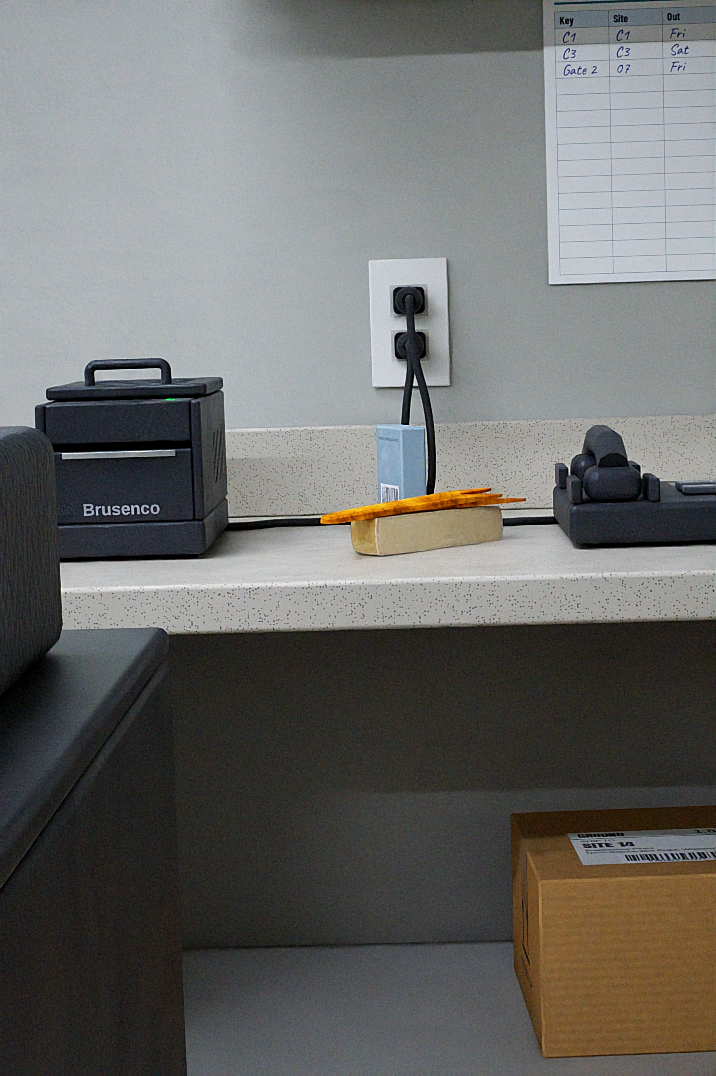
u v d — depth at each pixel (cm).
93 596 143.9
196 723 190.0
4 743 29.1
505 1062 160.4
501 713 189.1
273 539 170.5
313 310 188.6
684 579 142.7
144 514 157.8
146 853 35.5
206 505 159.2
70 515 157.9
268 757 190.1
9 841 24.0
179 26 186.1
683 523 155.8
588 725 189.0
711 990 160.5
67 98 187.1
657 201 186.3
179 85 186.7
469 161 186.8
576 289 187.8
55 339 189.5
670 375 188.4
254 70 186.4
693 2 184.3
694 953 160.2
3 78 187.1
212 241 188.1
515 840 176.9
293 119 186.8
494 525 164.5
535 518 174.4
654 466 187.9
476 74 185.9
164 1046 37.2
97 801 30.4
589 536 156.0
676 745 189.0
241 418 189.8
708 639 187.9
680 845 168.0
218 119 186.9
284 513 189.3
